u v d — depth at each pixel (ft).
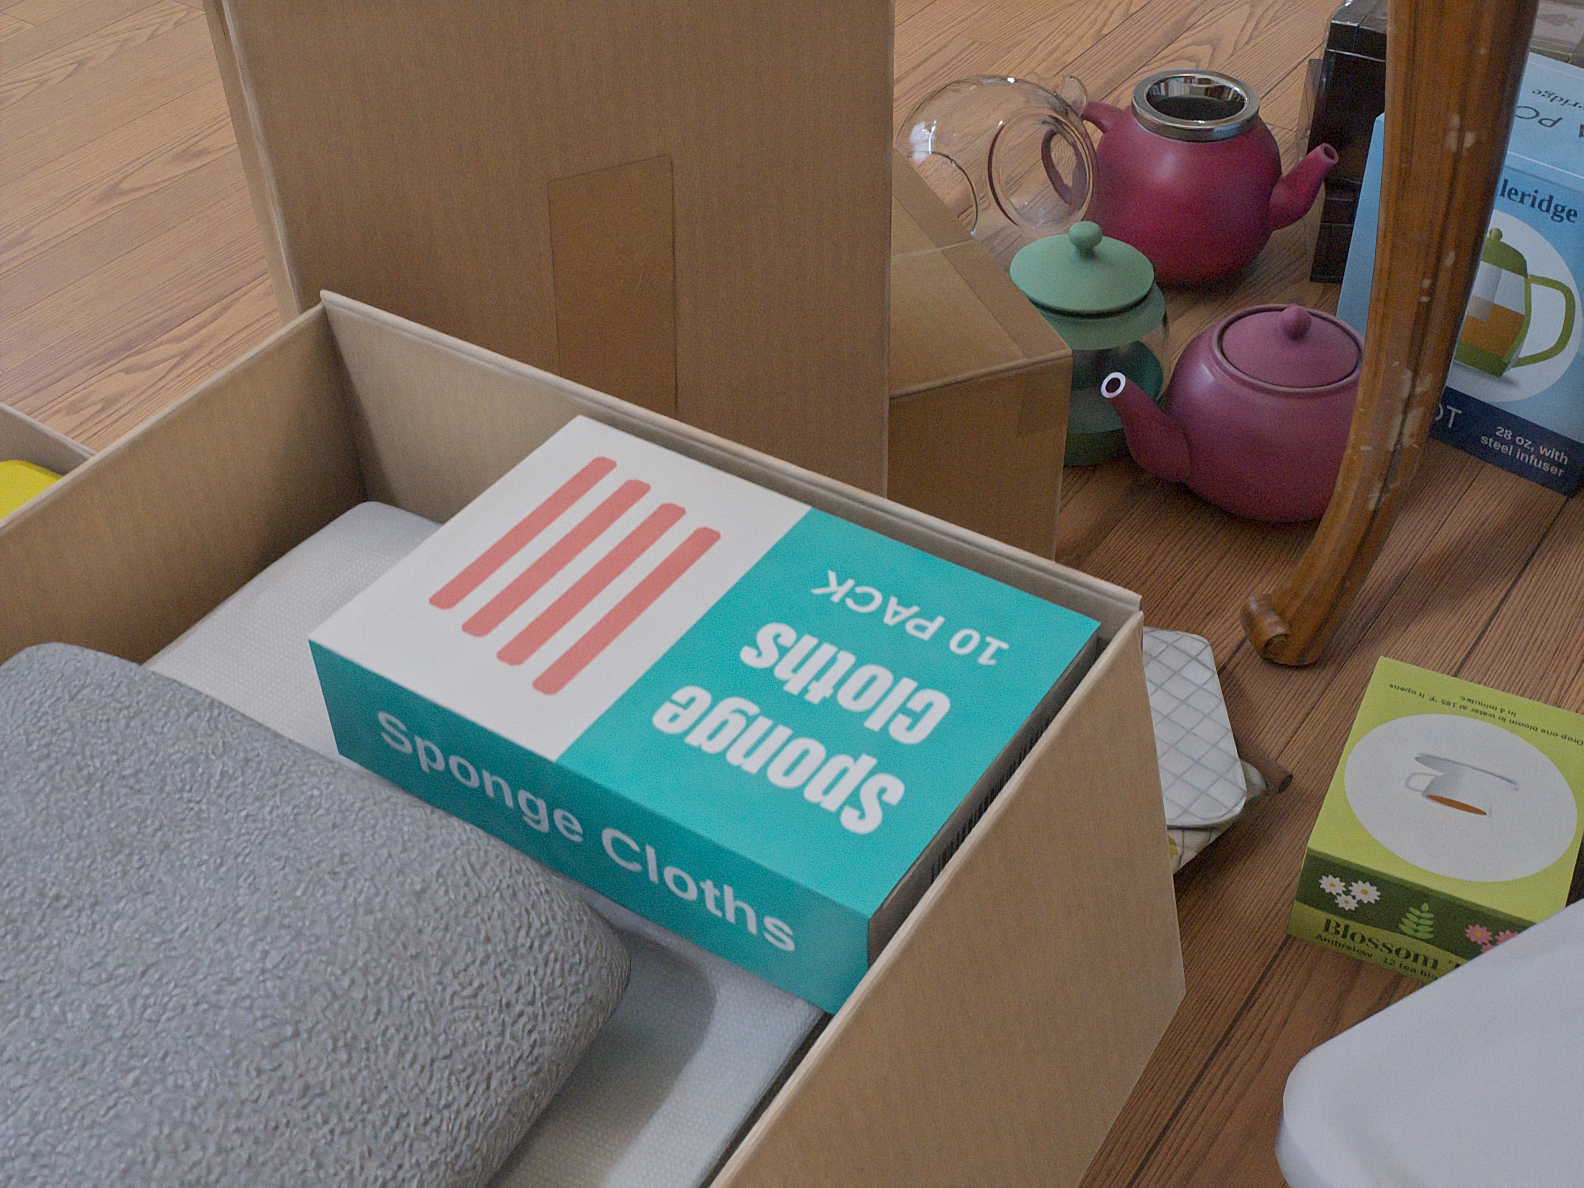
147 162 5.164
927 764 1.618
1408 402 3.171
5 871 1.568
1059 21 5.713
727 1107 1.603
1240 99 4.434
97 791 1.634
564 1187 1.559
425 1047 1.448
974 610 1.763
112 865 1.571
